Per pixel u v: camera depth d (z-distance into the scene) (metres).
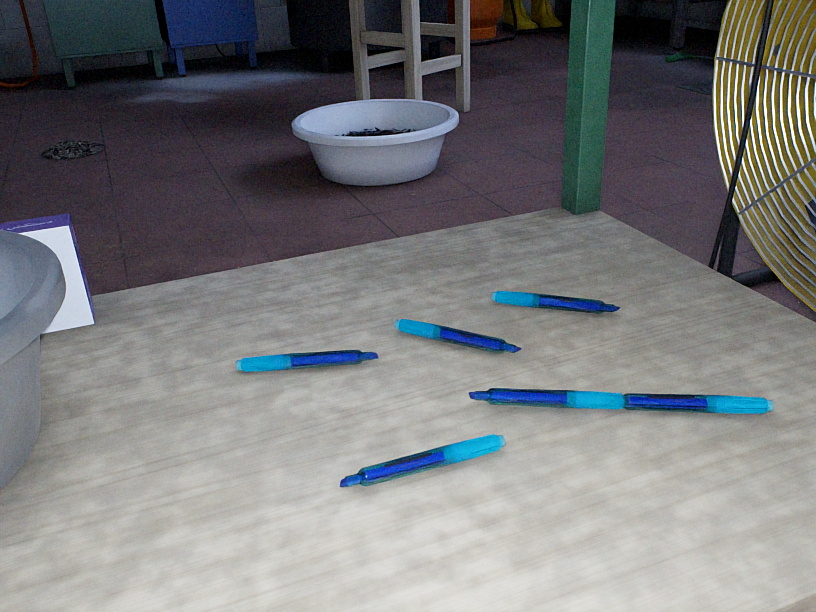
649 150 1.919
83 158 2.091
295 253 1.423
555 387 0.653
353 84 2.861
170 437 0.613
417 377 0.677
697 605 0.444
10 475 0.566
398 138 1.655
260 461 0.581
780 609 0.442
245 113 2.502
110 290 1.313
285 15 3.653
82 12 2.912
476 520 0.514
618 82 2.678
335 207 1.642
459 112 2.380
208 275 0.895
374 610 0.451
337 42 3.004
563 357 0.696
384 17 2.953
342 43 3.000
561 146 1.987
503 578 0.468
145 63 3.511
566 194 1.030
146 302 0.838
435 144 1.762
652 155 1.880
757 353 0.687
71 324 0.788
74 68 3.411
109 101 2.779
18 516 0.538
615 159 1.864
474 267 0.882
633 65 2.953
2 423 0.538
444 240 0.959
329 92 2.748
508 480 0.549
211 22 3.096
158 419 0.636
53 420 0.642
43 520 0.533
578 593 0.455
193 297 0.844
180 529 0.519
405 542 0.499
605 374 0.668
